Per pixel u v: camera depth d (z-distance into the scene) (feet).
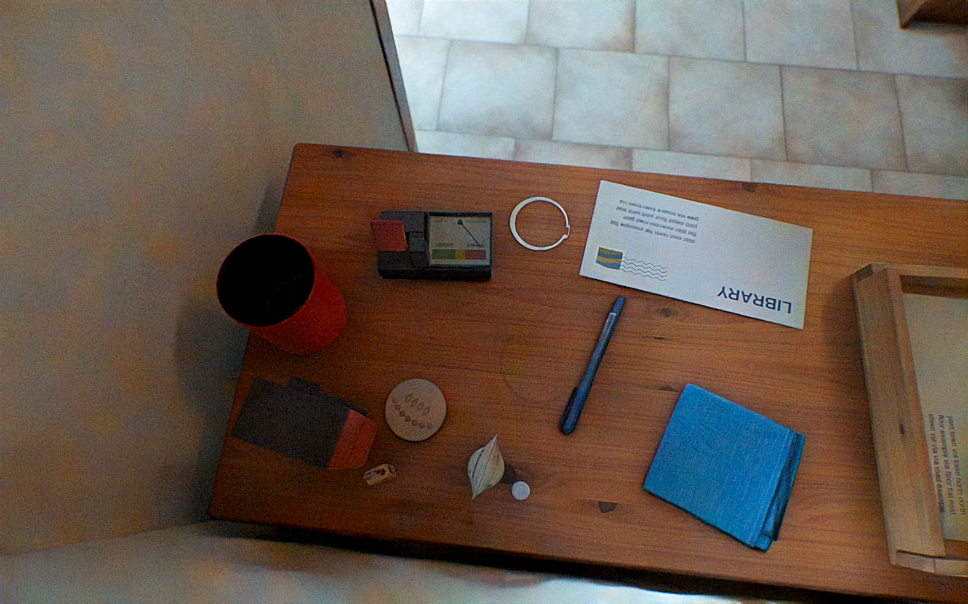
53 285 1.146
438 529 1.546
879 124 5.035
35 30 1.047
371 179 1.881
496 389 1.662
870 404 1.618
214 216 1.738
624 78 5.221
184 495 1.720
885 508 1.529
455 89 5.209
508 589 1.309
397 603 1.057
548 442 1.613
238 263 1.490
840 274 1.757
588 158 4.965
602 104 5.137
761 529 1.499
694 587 1.636
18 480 1.108
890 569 1.500
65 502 1.237
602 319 1.722
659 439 1.611
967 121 5.032
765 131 5.030
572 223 1.822
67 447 1.227
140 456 1.486
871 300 1.642
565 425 1.596
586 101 5.149
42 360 1.137
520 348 1.698
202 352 1.746
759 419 1.586
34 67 1.053
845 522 1.537
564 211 1.827
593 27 5.407
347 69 2.870
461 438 1.620
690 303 1.734
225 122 1.747
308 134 2.436
